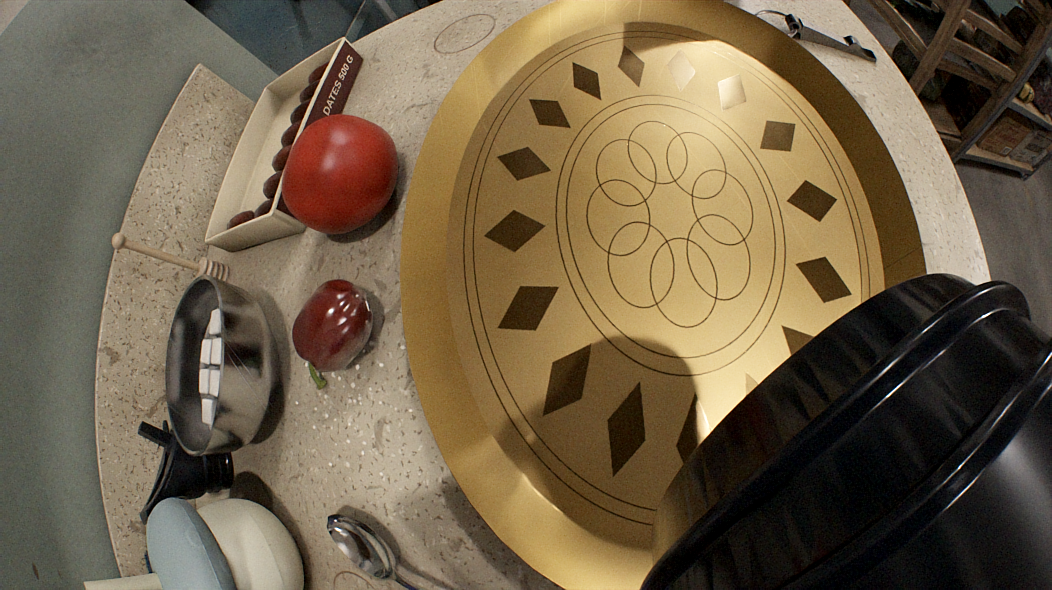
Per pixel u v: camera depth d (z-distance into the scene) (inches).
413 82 7.95
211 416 5.97
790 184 4.37
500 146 6.27
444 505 5.31
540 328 5.28
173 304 8.80
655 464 4.32
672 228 4.93
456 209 6.26
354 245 7.18
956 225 2.93
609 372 4.82
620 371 4.77
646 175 5.23
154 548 3.17
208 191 10.19
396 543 5.42
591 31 6.30
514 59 6.55
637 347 4.76
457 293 5.87
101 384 5.63
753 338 4.22
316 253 7.60
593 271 5.20
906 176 3.57
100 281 6.11
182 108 8.29
